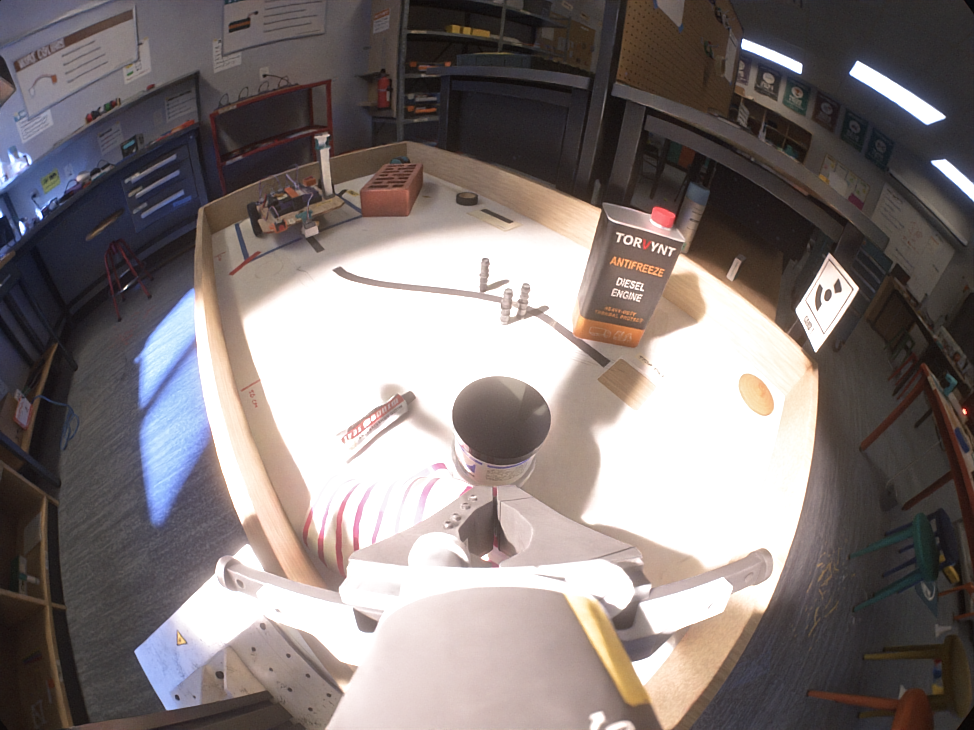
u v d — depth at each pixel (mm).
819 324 292
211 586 234
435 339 471
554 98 660
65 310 920
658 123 516
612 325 466
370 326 480
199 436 827
